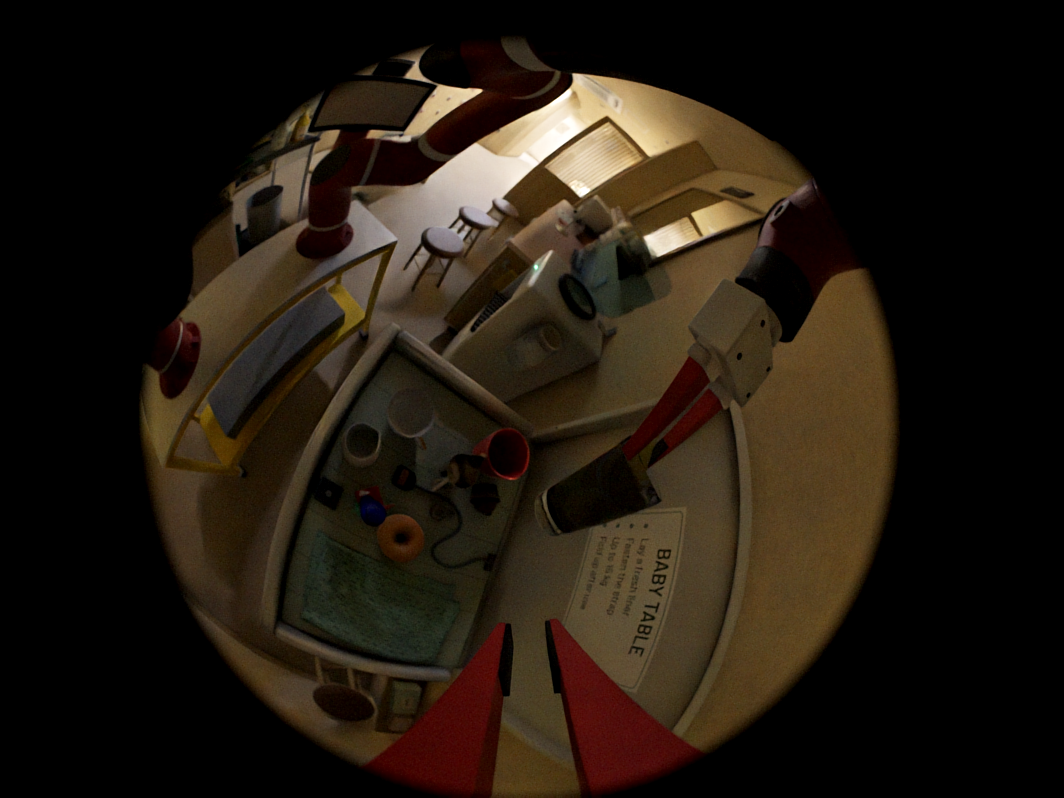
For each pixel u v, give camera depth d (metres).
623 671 0.208
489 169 2.489
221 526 0.362
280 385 0.643
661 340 0.577
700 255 0.575
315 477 0.315
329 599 0.255
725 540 0.237
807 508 0.139
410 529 0.383
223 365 0.225
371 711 0.292
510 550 0.581
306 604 0.217
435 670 0.315
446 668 0.350
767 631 0.090
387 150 0.205
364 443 0.393
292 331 0.625
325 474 0.332
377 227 0.543
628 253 0.784
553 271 0.663
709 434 0.351
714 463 0.319
